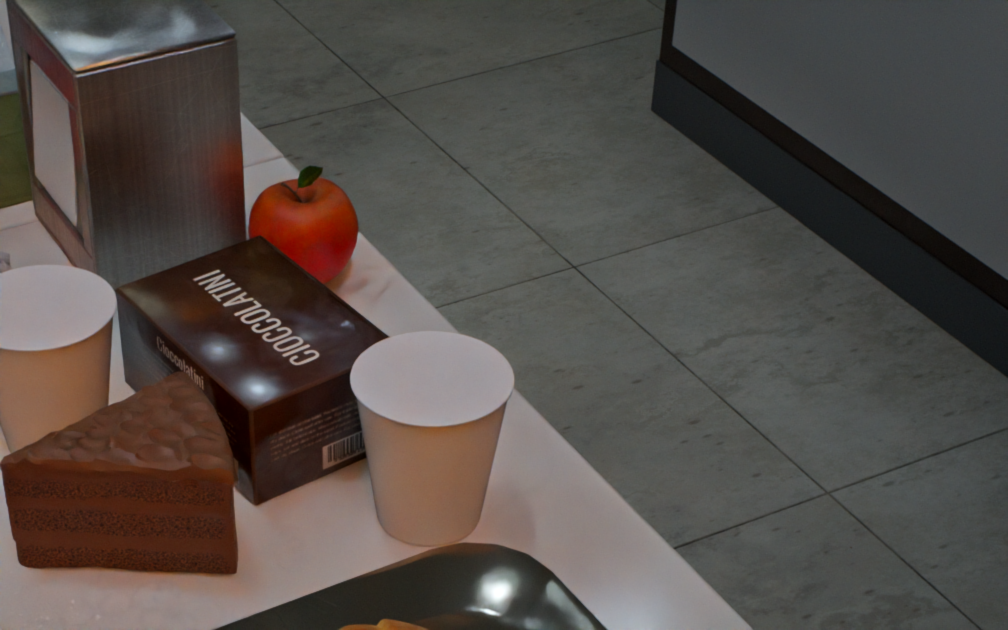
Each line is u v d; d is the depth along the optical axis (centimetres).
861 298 271.7
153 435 86.3
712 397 254.4
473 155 303.7
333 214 103.8
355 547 90.6
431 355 88.1
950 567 228.1
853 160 271.8
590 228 286.8
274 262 98.3
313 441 92.6
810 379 257.1
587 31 336.2
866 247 274.9
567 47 331.6
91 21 101.1
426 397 85.7
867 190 271.3
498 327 267.4
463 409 84.9
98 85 98.3
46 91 104.0
